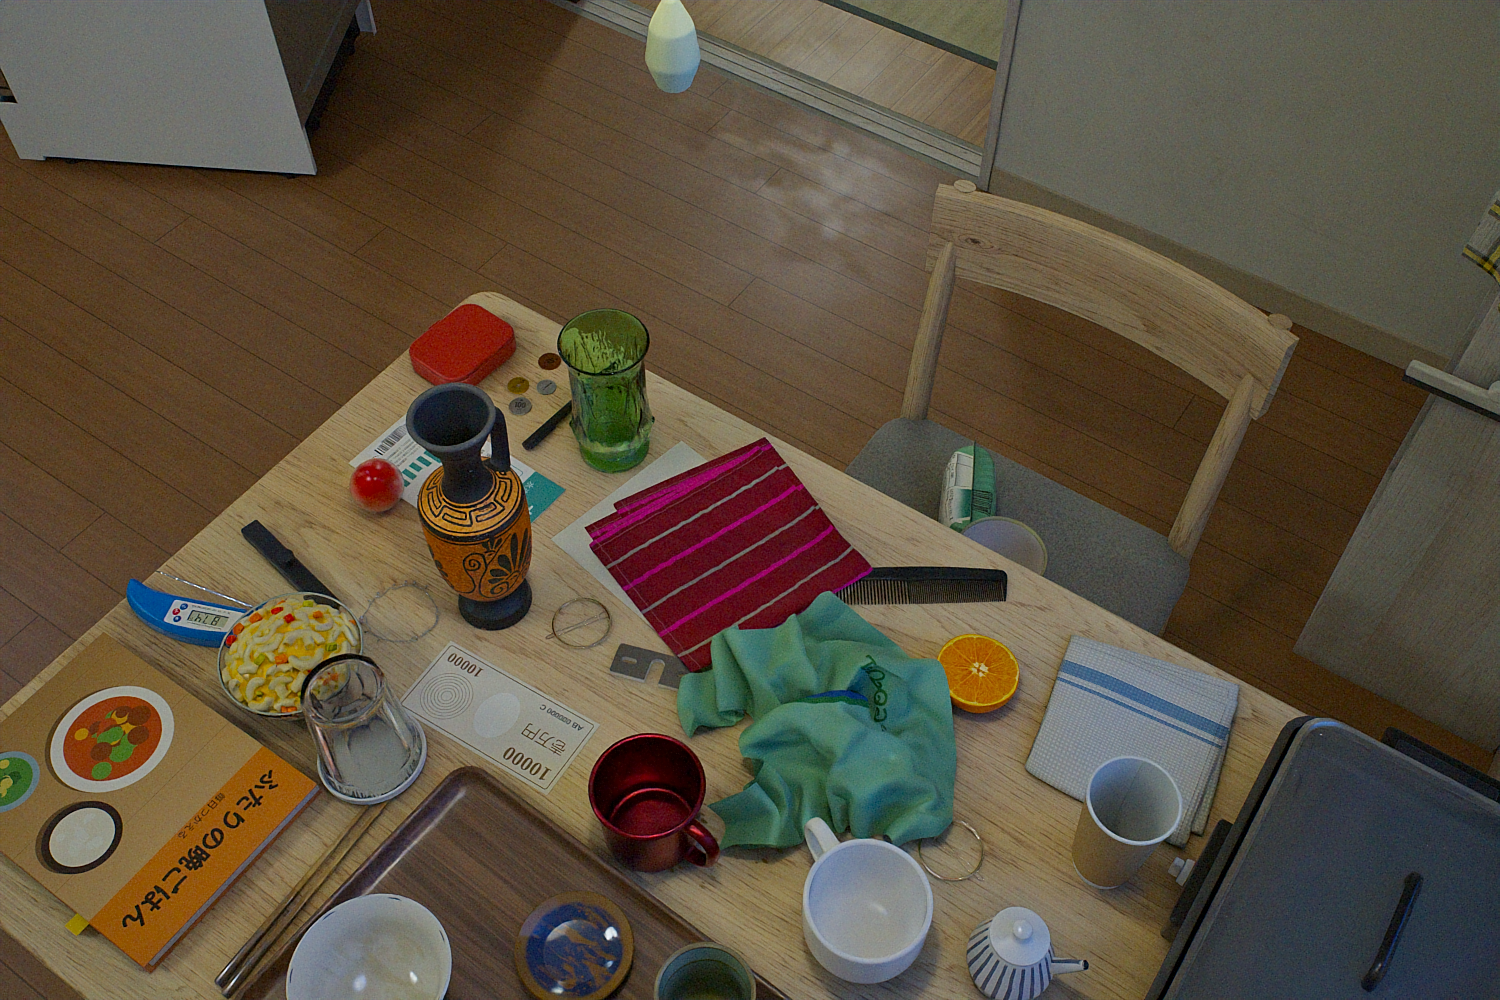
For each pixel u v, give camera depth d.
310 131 2.718
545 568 1.316
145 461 2.284
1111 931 1.112
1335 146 2.231
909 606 1.293
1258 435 2.334
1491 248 1.498
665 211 2.654
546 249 2.589
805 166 2.734
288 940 1.085
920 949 1.052
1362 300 2.390
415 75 2.897
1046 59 2.430
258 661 1.173
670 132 2.793
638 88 2.876
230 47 2.458
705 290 2.528
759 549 1.325
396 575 1.310
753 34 2.990
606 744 1.207
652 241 2.604
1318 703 2.032
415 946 1.071
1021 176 2.632
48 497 2.239
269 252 2.579
